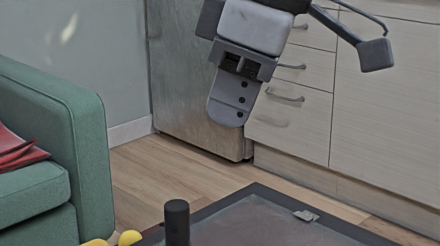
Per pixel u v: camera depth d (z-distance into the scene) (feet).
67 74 7.788
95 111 4.917
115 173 7.830
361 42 1.459
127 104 8.661
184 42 7.850
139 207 6.971
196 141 8.265
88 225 5.219
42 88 5.120
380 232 6.397
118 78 8.414
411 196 6.080
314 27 6.380
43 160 5.014
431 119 5.671
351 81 6.225
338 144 6.590
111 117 8.511
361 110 6.235
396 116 5.944
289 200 2.889
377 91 6.025
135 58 8.539
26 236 4.826
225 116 1.634
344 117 6.424
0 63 5.808
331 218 2.725
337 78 6.347
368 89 6.098
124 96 8.580
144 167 7.991
